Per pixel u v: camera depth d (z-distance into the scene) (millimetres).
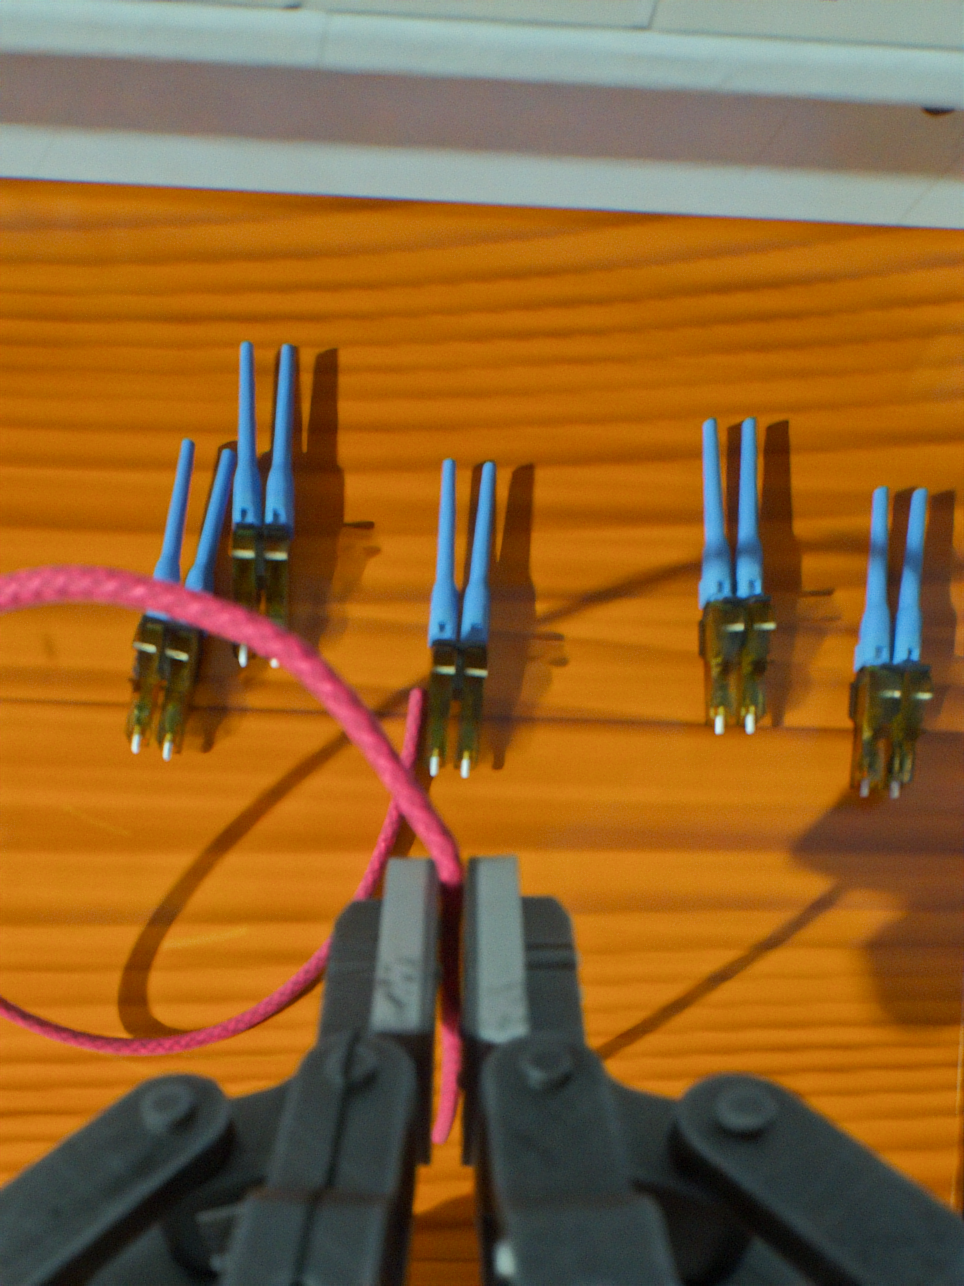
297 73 150
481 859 112
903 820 180
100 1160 84
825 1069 182
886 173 163
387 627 174
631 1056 181
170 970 177
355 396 172
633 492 175
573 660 176
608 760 177
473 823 177
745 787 179
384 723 175
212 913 176
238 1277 68
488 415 173
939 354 175
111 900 176
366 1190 79
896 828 180
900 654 172
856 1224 73
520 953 100
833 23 115
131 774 174
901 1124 184
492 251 171
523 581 175
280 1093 95
